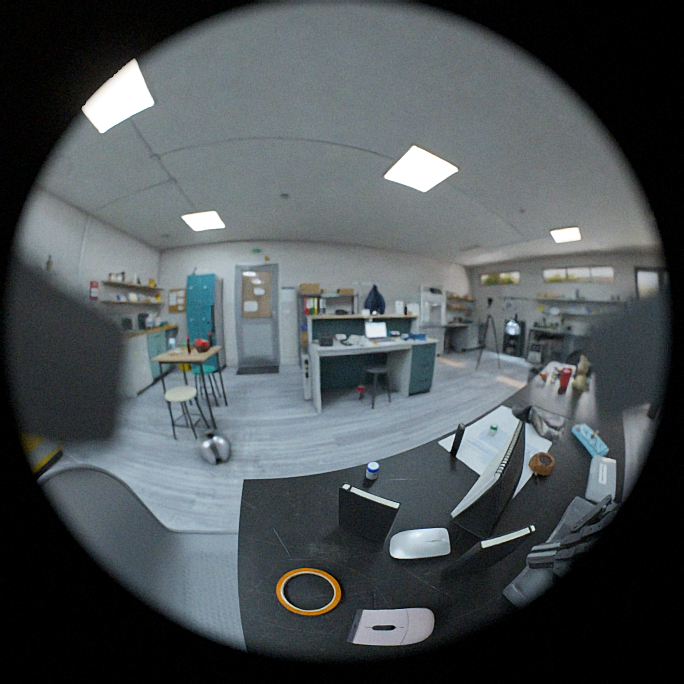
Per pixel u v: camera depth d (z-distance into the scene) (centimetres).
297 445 141.6
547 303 280.4
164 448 98.7
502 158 83.0
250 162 127.5
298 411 200.9
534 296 317.3
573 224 103.9
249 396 229.7
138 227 167.5
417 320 269.5
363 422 178.9
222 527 52.4
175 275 303.8
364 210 247.5
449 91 40.3
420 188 171.1
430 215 239.7
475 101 39.2
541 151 45.9
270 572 11.4
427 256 466.0
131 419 114.4
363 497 19.7
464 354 429.4
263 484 32.8
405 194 193.8
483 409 169.6
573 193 58.3
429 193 182.0
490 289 460.6
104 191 60.1
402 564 13.1
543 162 55.5
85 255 83.3
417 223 275.2
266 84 45.1
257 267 356.0
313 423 177.7
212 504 66.3
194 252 311.6
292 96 60.2
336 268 401.2
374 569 13.0
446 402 203.0
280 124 86.7
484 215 199.0
